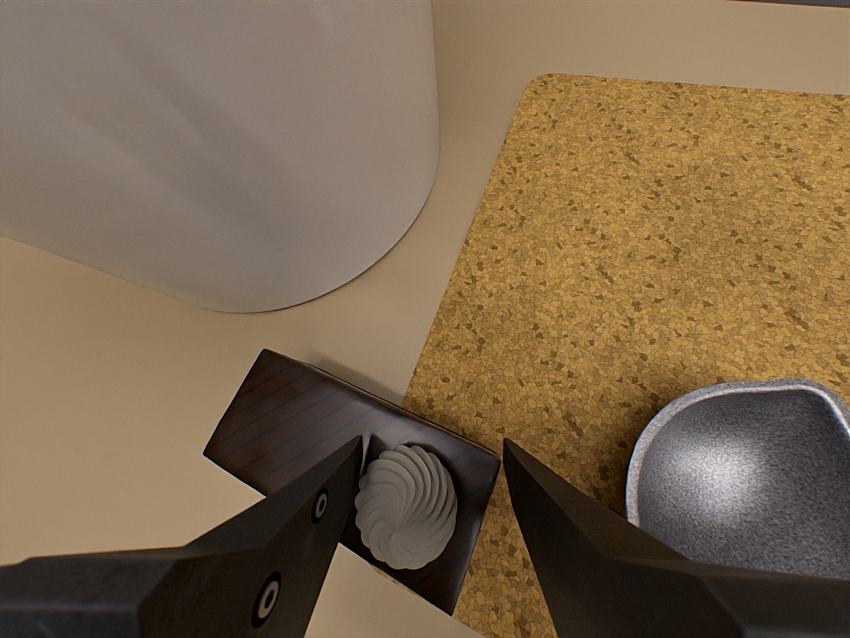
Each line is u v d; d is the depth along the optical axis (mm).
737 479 130
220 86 84
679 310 162
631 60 233
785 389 116
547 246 187
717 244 171
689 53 226
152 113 82
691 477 136
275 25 83
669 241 176
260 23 80
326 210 140
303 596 75
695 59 223
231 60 82
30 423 201
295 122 104
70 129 78
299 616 73
